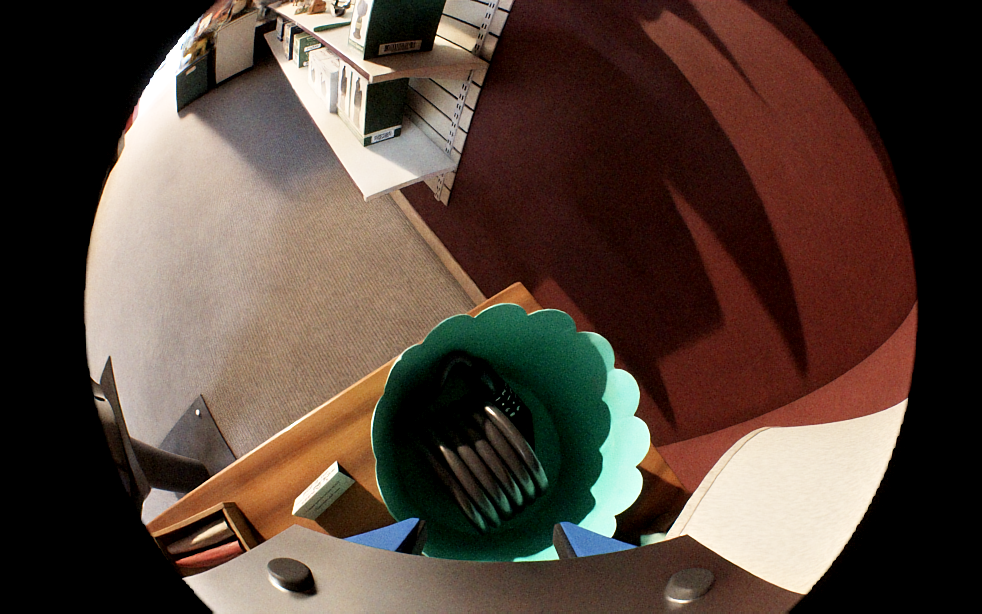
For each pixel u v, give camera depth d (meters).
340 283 1.122
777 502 0.065
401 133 0.936
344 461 0.251
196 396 0.729
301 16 0.702
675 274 0.597
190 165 1.088
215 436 0.698
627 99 0.481
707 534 0.080
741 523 0.072
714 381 0.620
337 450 0.253
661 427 0.817
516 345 0.282
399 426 0.230
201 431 0.676
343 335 1.041
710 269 0.528
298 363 0.944
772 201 0.369
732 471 0.103
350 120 0.846
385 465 0.195
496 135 0.770
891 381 0.140
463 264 1.209
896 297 0.159
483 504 0.181
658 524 0.281
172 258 0.872
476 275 1.177
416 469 0.268
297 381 0.917
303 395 0.904
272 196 1.189
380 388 0.294
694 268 0.556
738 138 0.365
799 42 0.132
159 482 0.298
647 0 0.311
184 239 0.932
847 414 0.250
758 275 0.449
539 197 0.778
